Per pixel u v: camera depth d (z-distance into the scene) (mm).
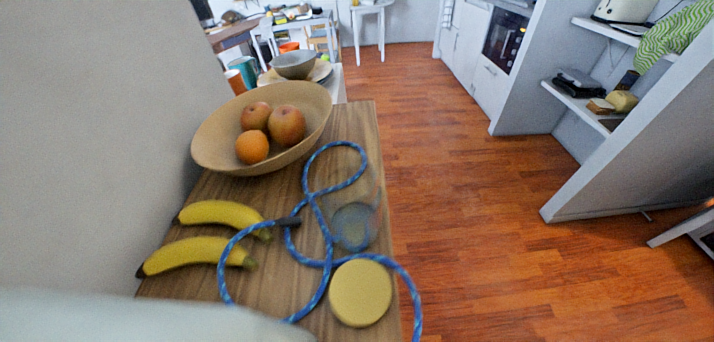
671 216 1052
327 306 205
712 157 736
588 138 1325
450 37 2374
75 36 176
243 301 213
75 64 178
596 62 1193
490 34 1591
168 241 268
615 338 741
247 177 338
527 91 1384
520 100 1441
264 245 256
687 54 476
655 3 780
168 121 300
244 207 261
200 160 278
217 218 261
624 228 1052
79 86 183
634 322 762
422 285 1014
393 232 1222
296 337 134
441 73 2566
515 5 1244
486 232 1157
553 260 1002
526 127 1627
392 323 190
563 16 1014
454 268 1050
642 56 695
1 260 123
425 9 3099
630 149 702
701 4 547
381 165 328
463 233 1171
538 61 1219
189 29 338
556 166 1422
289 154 271
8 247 128
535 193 1289
